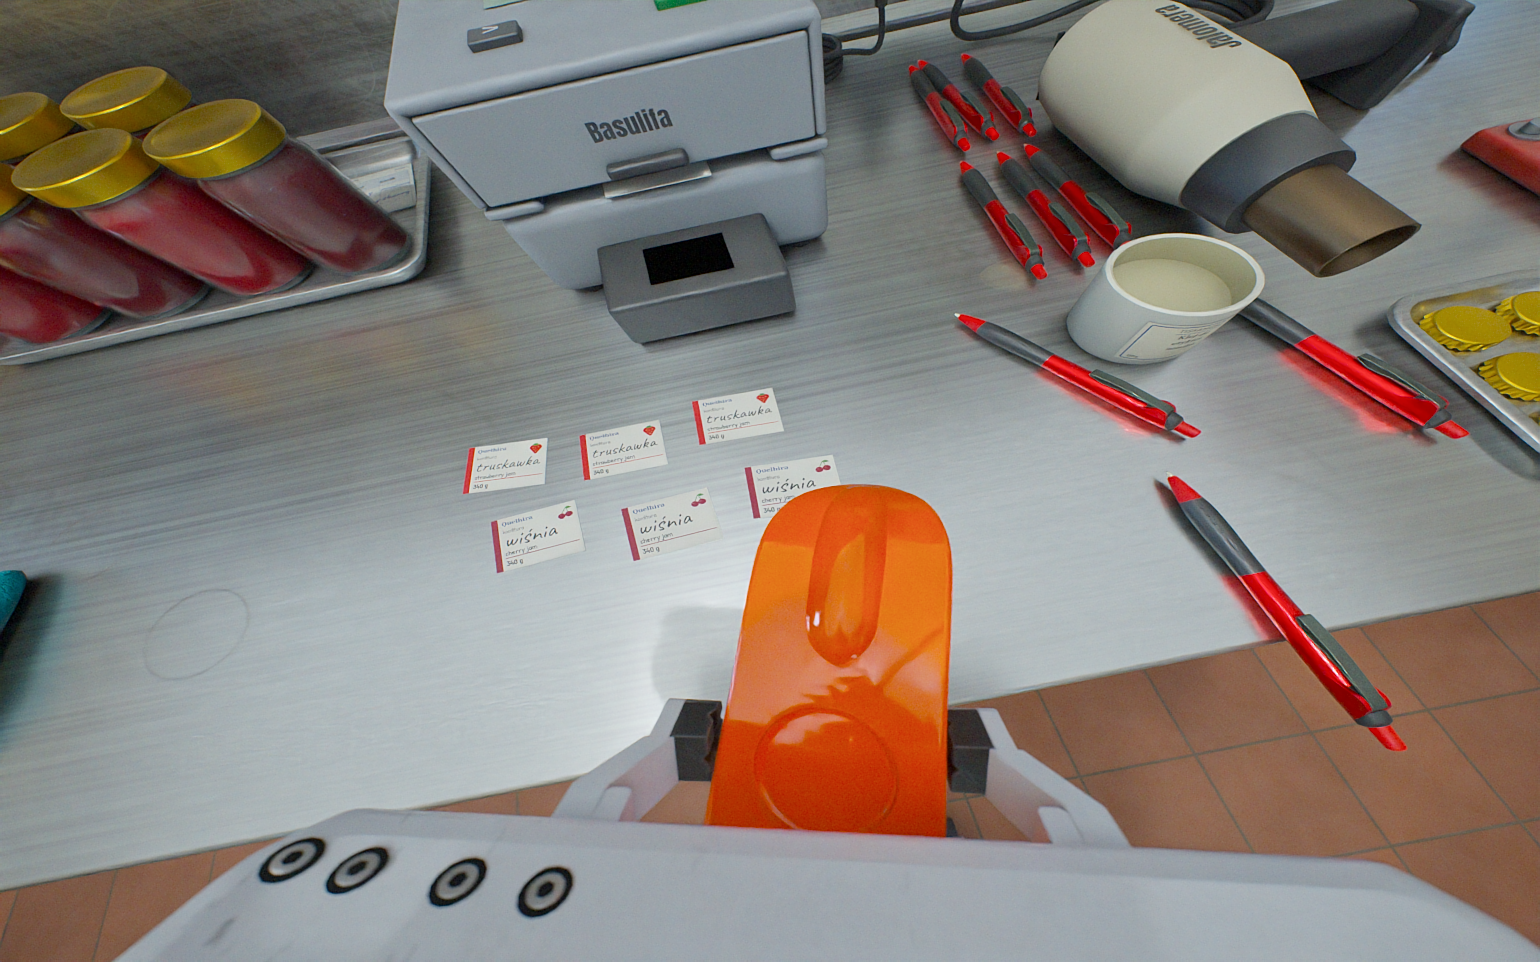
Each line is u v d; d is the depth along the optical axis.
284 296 0.338
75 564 0.282
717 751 0.129
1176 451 0.240
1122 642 0.206
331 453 0.297
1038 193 0.314
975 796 0.873
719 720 0.142
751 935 0.073
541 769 0.209
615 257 0.284
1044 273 0.286
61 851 0.215
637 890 0.080
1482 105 0.320
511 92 0.205
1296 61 0.293
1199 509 0.217
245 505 0.287
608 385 0.297
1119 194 0.320
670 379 0.294
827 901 0.078
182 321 0.341
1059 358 0.259
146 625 0.259
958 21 0.400
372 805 0.210
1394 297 0.265
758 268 0.267
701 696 0.215
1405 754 0.834
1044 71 0.321
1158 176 0.279
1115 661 0.204
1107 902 0.077
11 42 0.341
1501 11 0.359
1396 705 0.865
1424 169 0.301
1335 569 0.210
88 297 0.340
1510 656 0.878
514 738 0.216
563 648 0.231
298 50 0.375
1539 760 0.812
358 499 0.280
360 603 0.252
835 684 0.128
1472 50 0.344
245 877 0.082
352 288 0.349
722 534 0.247
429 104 0.203
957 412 0.263
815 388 0.279
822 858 0.085
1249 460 0.234
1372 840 0.792
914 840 0.089
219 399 0.327
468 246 0.370
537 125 0.218
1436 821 0.793
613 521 0.257
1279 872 0.082
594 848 0.087
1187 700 0.902
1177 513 0.227
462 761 0.214
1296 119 0.239
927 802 0.113
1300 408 0.243
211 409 0.324
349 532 0.271
